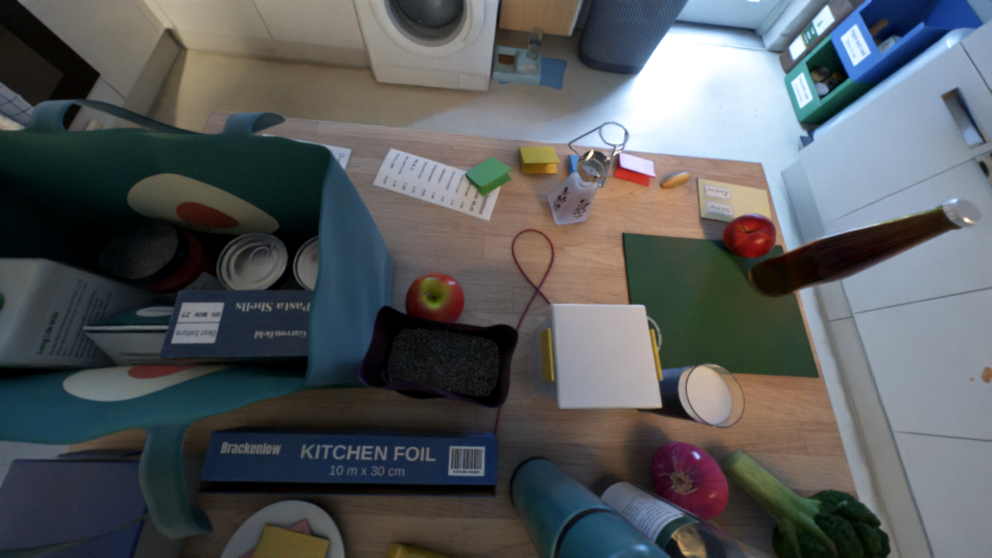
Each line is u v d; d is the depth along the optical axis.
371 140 0.574
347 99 1.741
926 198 1.179
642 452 0.440
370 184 0.545
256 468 0.352
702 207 0.577
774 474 0.443
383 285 0.440
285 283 0.386
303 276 0.377
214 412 0.215
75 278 0.302
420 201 0.541
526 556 0.392
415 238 0.518
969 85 1.095
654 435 0.448
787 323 0.514
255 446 0.358
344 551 0.368
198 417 0.214
